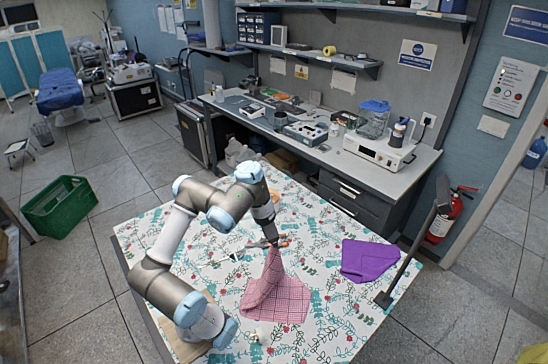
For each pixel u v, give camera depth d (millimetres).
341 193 1412
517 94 1036
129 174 2718
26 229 1782
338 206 1413
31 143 3352
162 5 3555
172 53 3943
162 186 2554
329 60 1529
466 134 1346
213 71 3116
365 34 1522
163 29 3857
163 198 2400
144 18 4330
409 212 1771
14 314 1137
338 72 1795
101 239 1944
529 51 961
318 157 1363
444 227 1511
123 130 3666
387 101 1468
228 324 611
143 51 5070
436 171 1574
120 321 1413
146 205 2309
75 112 4147
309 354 722
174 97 4642
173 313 423
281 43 1828
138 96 3919
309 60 1945
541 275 1657
